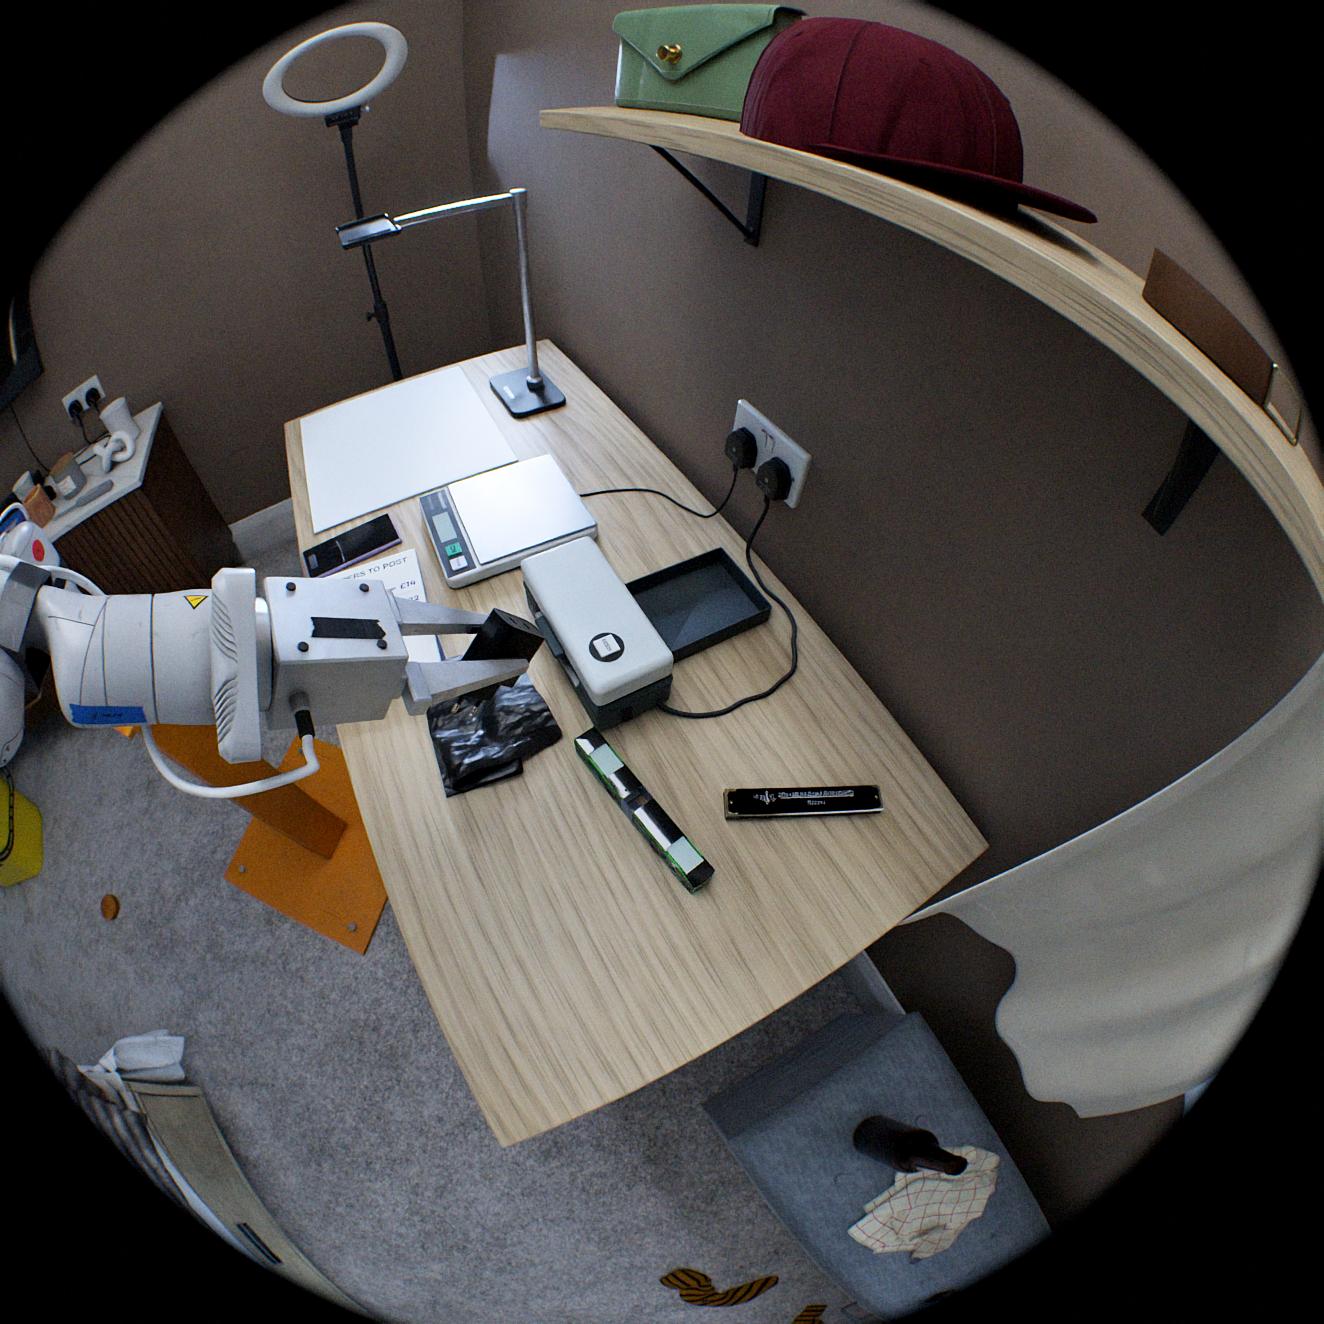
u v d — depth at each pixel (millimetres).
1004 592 473
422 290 1442
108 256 763
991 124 171
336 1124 894
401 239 1283
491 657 387
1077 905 396
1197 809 264
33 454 954
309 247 1159
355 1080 964
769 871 567
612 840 584
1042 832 517
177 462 1292
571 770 627
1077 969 424
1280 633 218
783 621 749
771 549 813
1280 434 120
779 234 513
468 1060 452
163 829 1245
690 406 841
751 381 684
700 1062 1037
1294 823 163
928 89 165
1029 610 453
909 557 573
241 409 1408
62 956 949
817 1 243
